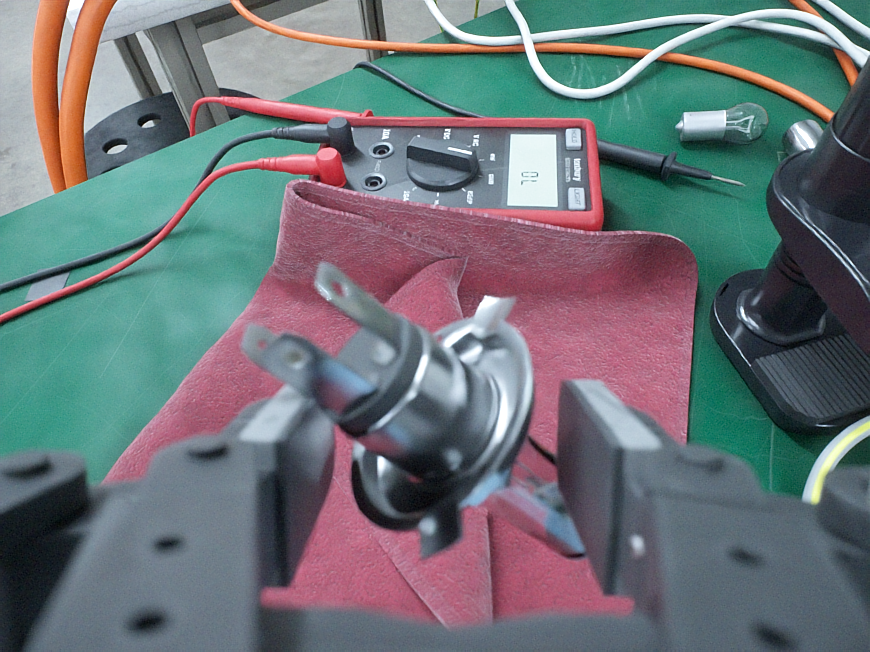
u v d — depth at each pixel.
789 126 0.354
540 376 0.258
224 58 1.918
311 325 0.281
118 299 0.306
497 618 0.200
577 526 0.101
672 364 0.259
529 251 0.274
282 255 0.278
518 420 0.094
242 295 0.302
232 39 1.989
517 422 0.094
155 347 0.285
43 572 0.065
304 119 0.381
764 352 0.249
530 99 0.387
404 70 0.417
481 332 0.116
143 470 0.233
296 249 0.273
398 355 0.095
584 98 0.381
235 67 1.881
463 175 0.280
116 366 0.280
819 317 0.246
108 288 0.311
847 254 0.185
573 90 0.380
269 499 0.080
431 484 0.104
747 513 0.050
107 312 0.301
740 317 0.259
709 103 0.372
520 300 0.285
